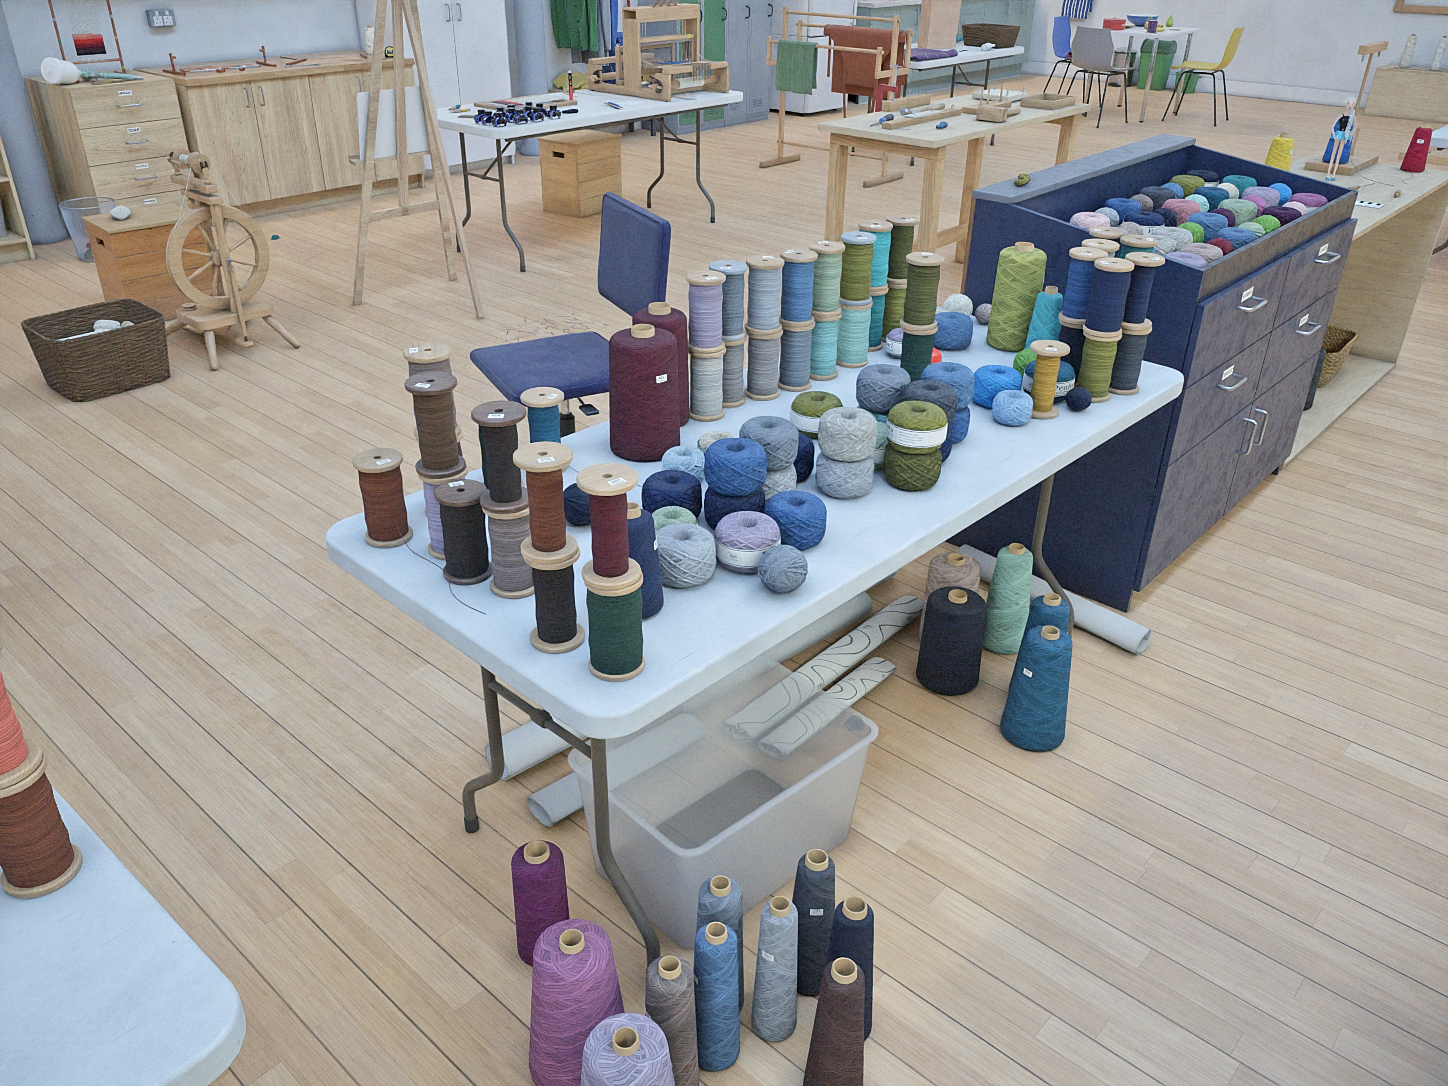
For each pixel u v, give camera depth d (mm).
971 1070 1864
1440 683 2815
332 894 2183
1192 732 2638
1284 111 10920
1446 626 3040
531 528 1544
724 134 9536
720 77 6495
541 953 1728
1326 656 2912
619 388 2119
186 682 2772
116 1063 1041
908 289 2397
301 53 7352
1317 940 2107
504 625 1681
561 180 6906
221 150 6534
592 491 1418
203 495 3646
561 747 2517
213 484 3716
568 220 6879
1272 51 11464
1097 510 3031
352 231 6601
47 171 6265
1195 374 2768
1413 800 2442
